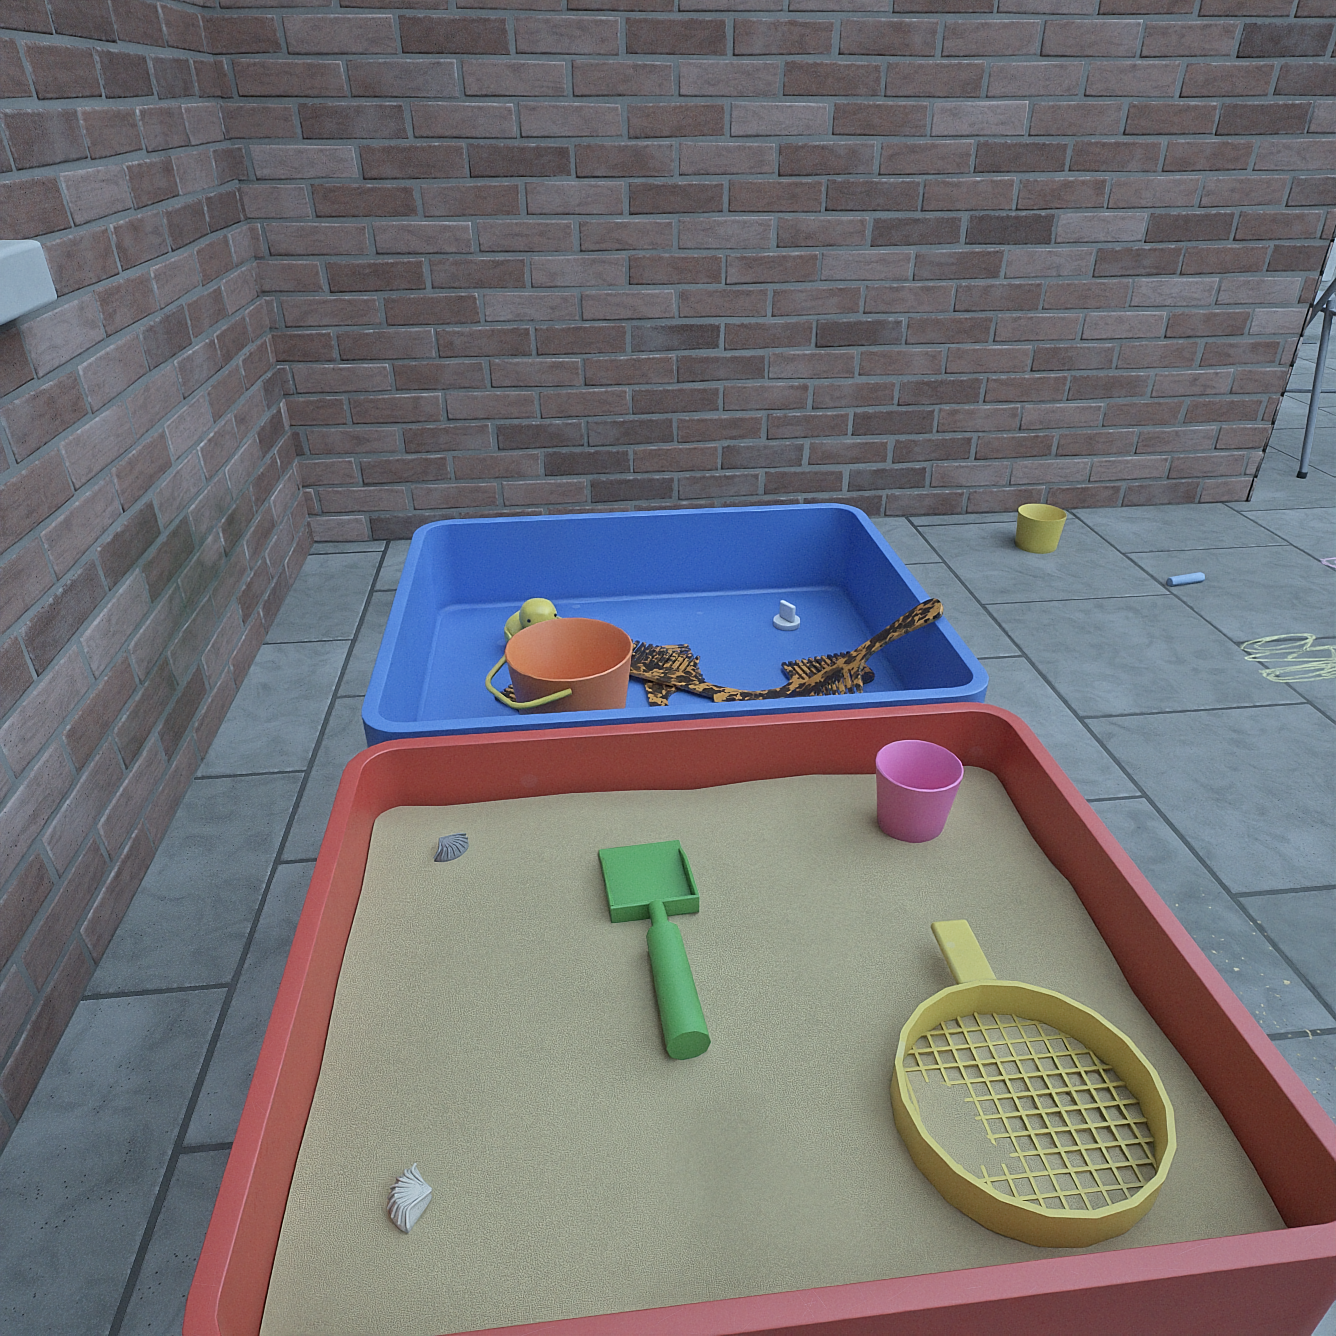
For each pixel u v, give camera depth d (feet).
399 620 3.157
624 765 2.654
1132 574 7.483
